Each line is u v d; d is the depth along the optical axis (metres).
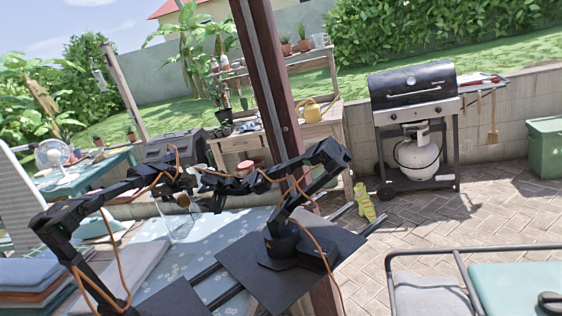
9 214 1.721
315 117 2.416
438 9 7.371
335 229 1.093
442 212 2.386
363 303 1.845
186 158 2.859
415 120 2.366
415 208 2.507
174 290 1.016
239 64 2.817
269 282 0.945
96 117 10.727
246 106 3.043
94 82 10.875
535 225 2.052
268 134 1.274
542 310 0.977
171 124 7.635
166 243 1.282
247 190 0.987
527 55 5.542
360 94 5.860
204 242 1.264
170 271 1.151
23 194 1.650
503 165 2.739
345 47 8.018
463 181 2.672
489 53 6.211
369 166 3.107
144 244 1.313
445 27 7.396
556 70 2.439
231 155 3.390
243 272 1.012
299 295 0.874
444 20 7.404
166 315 0.928
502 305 1.035
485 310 1.045
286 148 1.283
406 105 2.339
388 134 2.851
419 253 1.288
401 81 2.328
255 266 1.024
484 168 2.768
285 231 1.016
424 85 2.275
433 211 2.429
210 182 0.966
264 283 0.947
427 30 7.509
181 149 2.896
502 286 1.095
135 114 3.347
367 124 2.931
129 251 1.304
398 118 2.346
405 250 1.307
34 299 1.084
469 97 2.650
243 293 0.967
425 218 2.375
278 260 1.009
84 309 1.061
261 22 1.097
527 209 2.198
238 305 0.929
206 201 1.036
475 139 2.783
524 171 2.593
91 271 0.703
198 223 1.408
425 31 7.516
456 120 2.323
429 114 2.287
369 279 1.992
